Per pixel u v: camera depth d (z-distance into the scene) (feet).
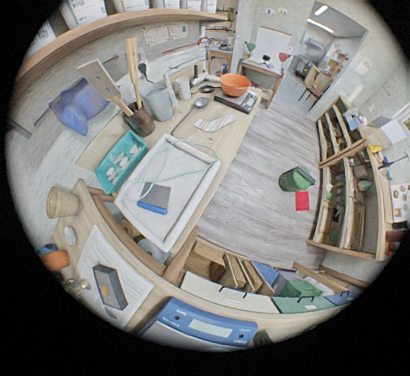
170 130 1.700
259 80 6.186
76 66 0.399
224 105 2.069
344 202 2.522
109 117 1.122
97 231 0.523
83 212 0.598
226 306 0.328
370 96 1.980
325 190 2.990
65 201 0.421
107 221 0.795
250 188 3.671
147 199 1.008
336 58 4.914
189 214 0.949
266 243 2.556
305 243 2.310
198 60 2.249
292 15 2.078
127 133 1.436
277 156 4.391
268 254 2.311
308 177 2.666
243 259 2.058
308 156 4.420
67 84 0.398
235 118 1.887
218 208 3.286
